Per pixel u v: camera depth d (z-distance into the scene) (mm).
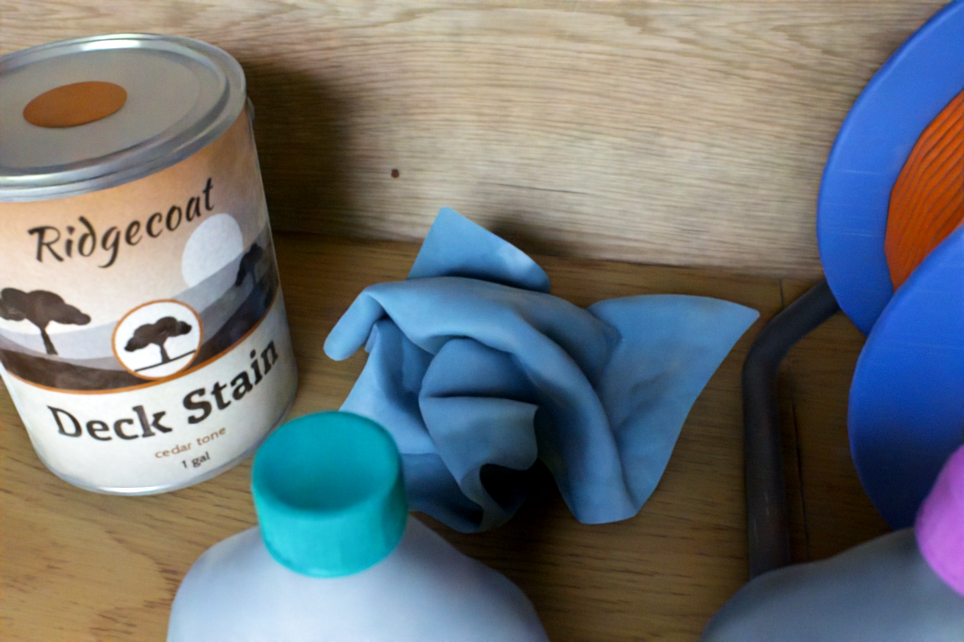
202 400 455
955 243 273
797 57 521
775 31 514
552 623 409
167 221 390
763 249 606
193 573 239
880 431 324
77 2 616
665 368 490
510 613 220
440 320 460
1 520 474
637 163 588
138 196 376
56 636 419
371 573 197
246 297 449
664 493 462
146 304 407
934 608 187
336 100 614
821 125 542
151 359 426
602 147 587
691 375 470
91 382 428
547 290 537
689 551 434
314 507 182
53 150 387
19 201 363
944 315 288
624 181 599
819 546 432
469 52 568
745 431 476
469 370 462
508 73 571
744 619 219
